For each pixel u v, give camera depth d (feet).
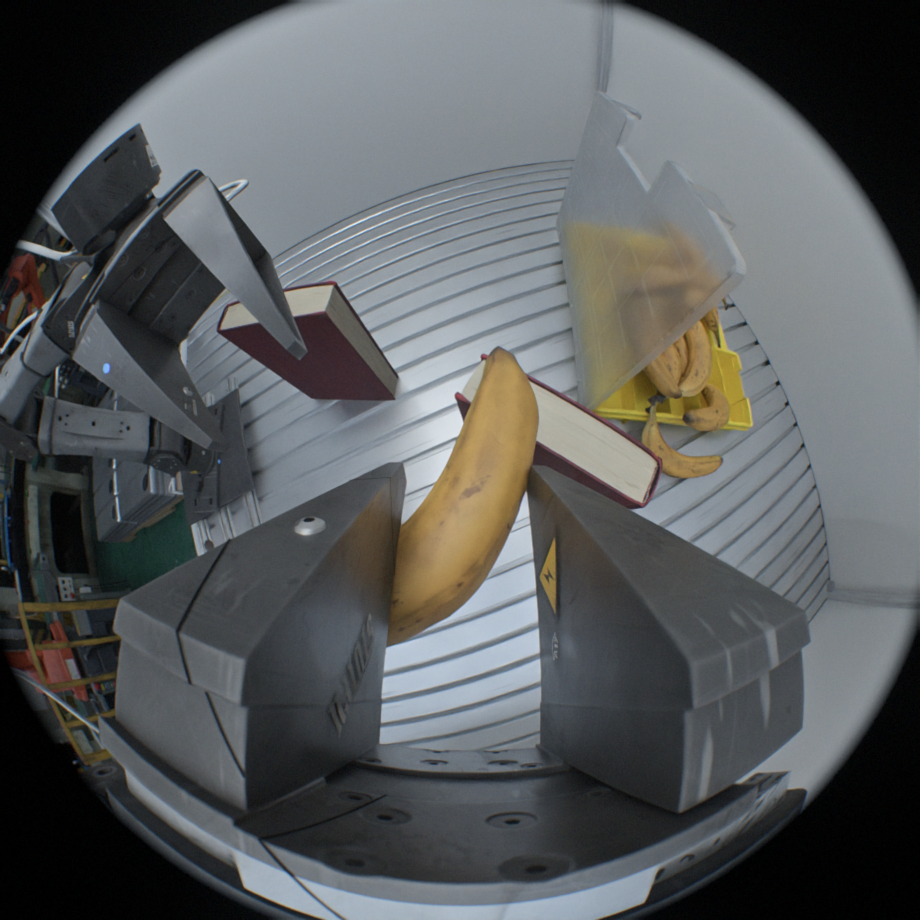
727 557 1.181
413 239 1.708
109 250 0.279
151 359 0.302
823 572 1.005
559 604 0.221
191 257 0.326
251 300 0.311
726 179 0.794
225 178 1.002
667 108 0.687
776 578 1.096
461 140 1.433
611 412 1.223
